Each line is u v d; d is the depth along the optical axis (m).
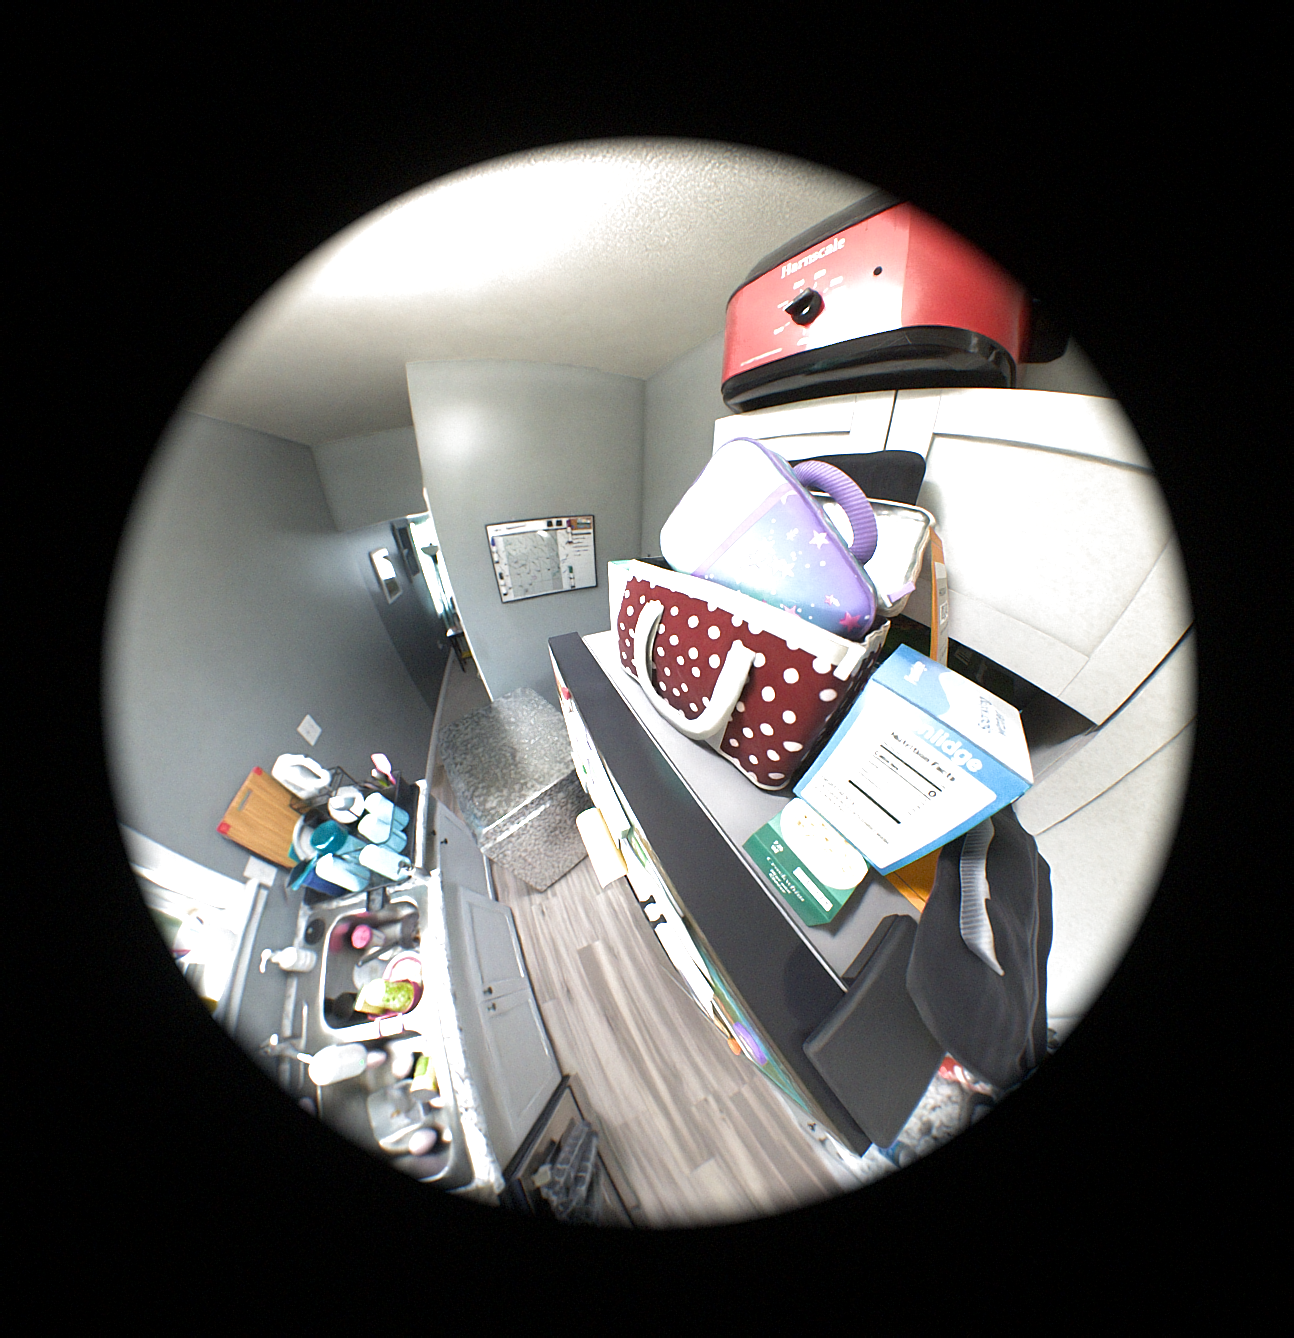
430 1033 0.316
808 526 0.181
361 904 0.523
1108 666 0.087
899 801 0.133
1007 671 0.310
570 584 1.439
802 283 0.145
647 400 0.995
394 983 0.373
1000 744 0.087
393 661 1.765
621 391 0.940
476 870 1.161
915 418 0.178
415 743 1.819
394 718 1.596
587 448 1.056
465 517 0.983
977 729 0.097
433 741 2.160
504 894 1.290
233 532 0.409
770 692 0.214
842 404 0.240
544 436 0.938
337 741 0.948
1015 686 0.299
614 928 1.206
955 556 0.210
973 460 0.151
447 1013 0.369
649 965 1.050
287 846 0.459
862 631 0.189
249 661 0.510
